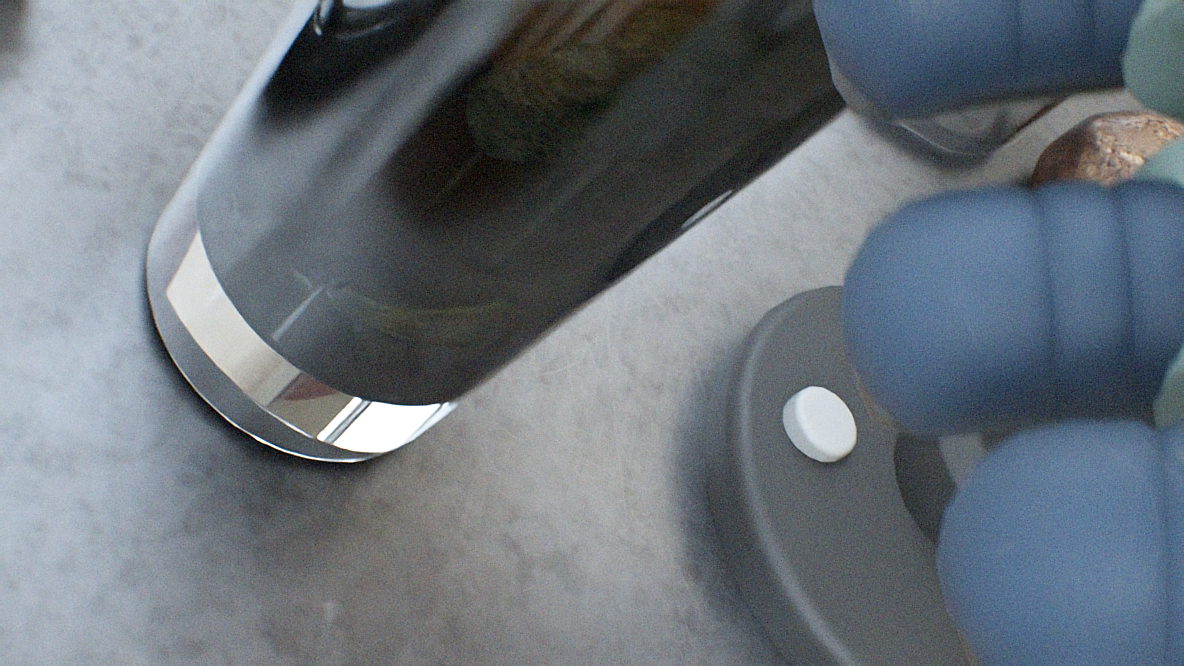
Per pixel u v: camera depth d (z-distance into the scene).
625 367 0.357
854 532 0.348
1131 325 0.084
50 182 0.301
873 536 0.350
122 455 0.284
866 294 0.087
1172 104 0.092
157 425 0.291
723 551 0.348
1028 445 0.077
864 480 0.355
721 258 0.389
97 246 0.301
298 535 0.296
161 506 0.284
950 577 0.077
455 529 0.314
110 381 0.290
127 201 0.308
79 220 0.301
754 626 0.343
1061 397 0.086
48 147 0.304
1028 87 0.091
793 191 0.415
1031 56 0.089
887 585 0.346
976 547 0.075
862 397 0.094
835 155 0.431
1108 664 0.074
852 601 0.341
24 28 0.313
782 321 0.370
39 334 0.286
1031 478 0.075
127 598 0.273
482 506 0.320
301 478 0.302
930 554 0.354
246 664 0.279
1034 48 0.089
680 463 0.353
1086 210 0.085
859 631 0.339
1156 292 0.083
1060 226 0.085
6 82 0.306
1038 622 0.073
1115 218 0.085
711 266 0.386
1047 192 0.088
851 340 0.089
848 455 0.357
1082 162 0.454
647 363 0.361
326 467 0.305
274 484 0.298
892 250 0.087
